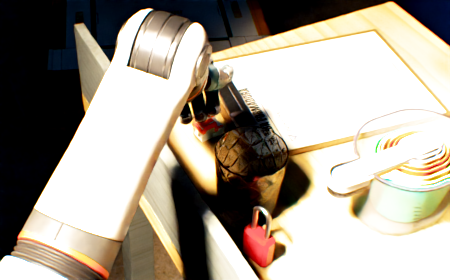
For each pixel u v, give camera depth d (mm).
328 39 1099
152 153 554
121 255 1863
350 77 1026
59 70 1994
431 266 778
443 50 1079
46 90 2152
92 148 535
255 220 760
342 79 1023
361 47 1081
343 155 913
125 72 577
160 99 560
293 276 776
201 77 604
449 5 2404
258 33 2105
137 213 1137
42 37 2361
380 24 1134
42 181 2068
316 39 1105
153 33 576
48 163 2122
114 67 585
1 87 2397
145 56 577
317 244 807
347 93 999
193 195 709
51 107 2093
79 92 2061
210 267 708
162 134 561
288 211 846
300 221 834
